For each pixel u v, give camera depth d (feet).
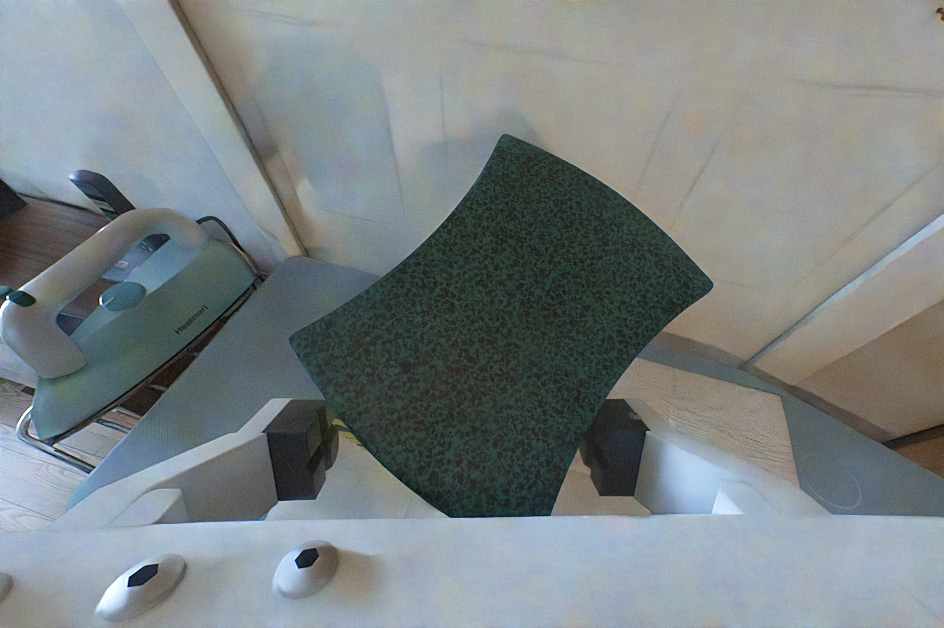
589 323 0.279
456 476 0.240
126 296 1.373
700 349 1.818
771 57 0.916
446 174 1.467
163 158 2.011
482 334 0.271
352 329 0.265
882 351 1.581
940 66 0.855
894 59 0.866
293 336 0.261
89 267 1.237
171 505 0.182
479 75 1.143
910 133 0.958
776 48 0.902
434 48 1.122
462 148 1.357
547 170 0.319
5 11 1.585
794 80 0.937
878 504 1.193
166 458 1.240
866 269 1.260
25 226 2.432
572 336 0.275
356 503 1.158
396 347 0.263
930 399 1.715
